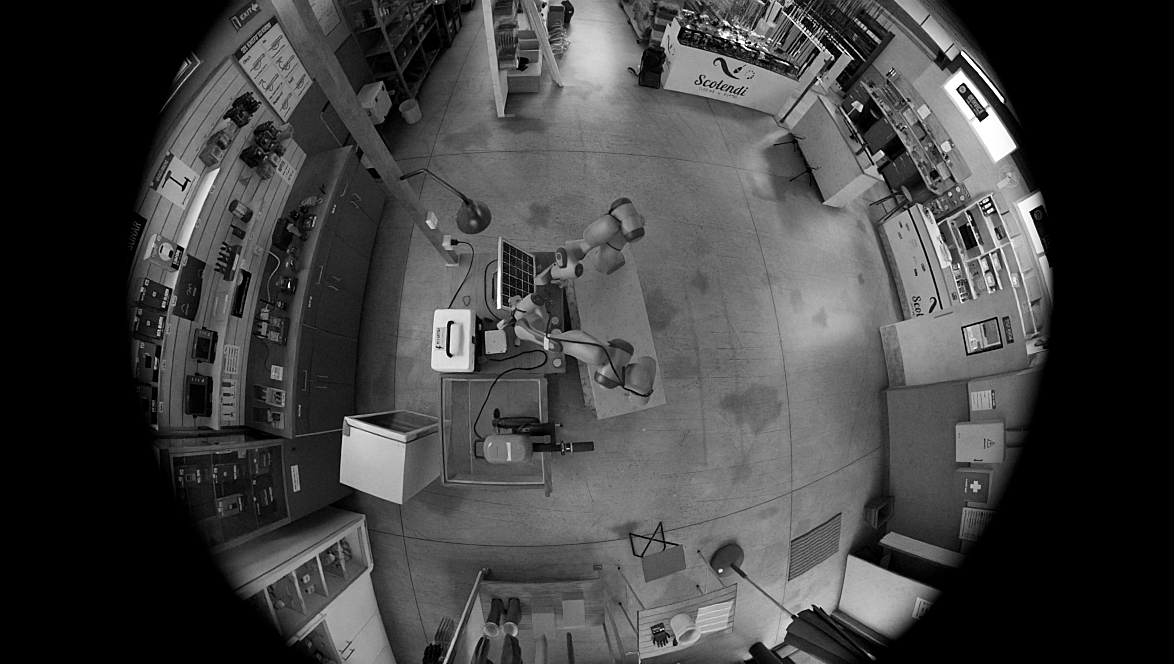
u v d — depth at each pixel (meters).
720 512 2.200
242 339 1.269
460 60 3.668
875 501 2.220
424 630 1.476
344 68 2.076
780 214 3.351
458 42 3.858
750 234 3.168
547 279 1.598
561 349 1.163
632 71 3.925
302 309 1.504
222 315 1.015
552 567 1.916
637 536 2.008
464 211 1.022
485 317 1.707
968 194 2.628
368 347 2.306
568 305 2.517
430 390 2.283
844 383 2.739
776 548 2.084
